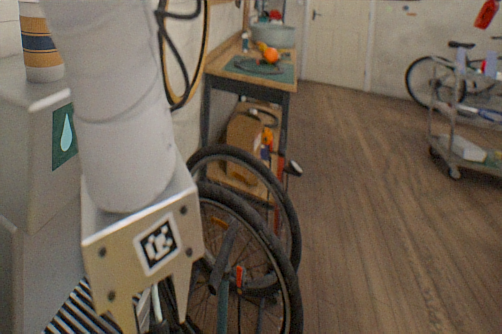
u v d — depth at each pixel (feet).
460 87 11.954
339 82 14.954
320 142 9.323
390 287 4.810
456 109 8.058
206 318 4.224
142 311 1.970
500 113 8.055
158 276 0.641
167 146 0.612
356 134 9.971
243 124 6.365
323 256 5.312
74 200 2.017
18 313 1.272
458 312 4.478
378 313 4.407
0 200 1.267
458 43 11.876
